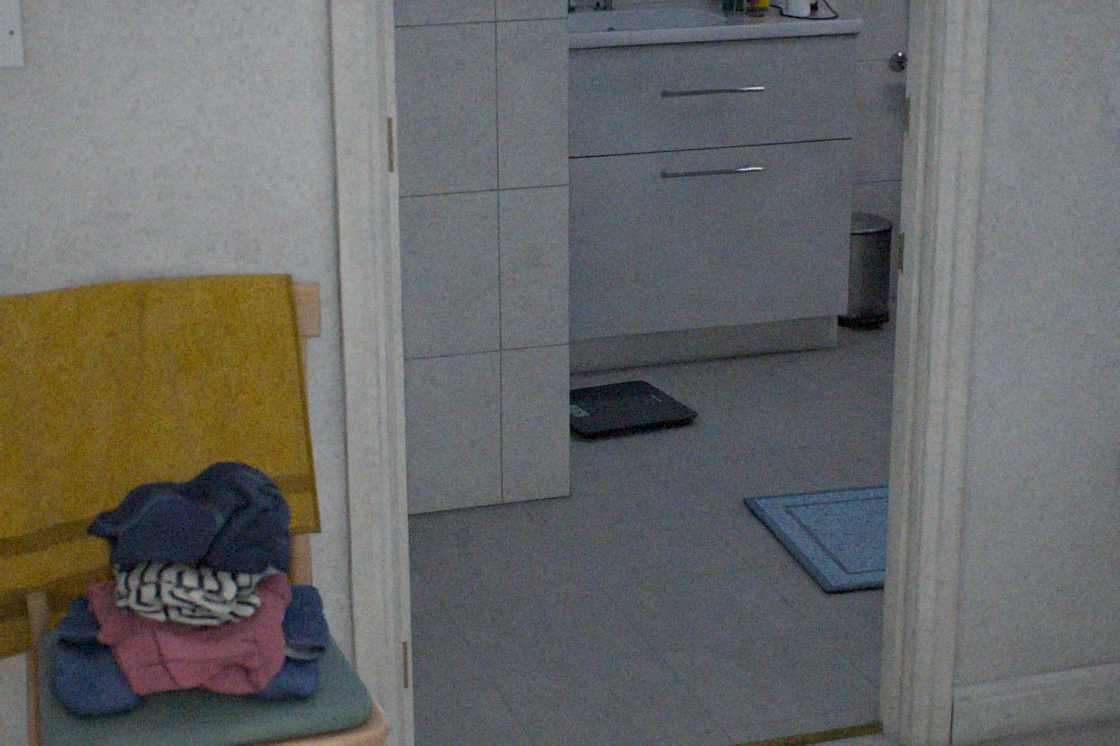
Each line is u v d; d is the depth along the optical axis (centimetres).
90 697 250.2
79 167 274.3
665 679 364.3
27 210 273.9
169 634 246.7
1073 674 345.0
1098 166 320.4
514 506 442.8
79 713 250.4
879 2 569.2
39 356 272.2
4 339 268.1
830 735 343.5
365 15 278.6
